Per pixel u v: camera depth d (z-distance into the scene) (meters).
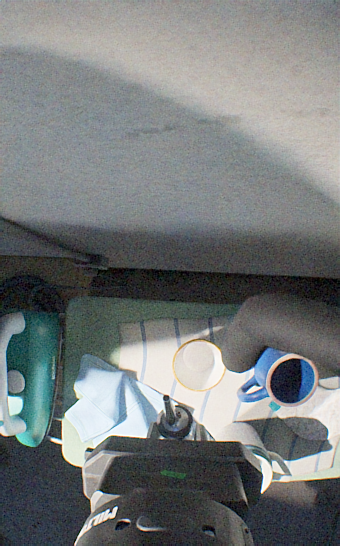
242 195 0.328
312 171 0.246
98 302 0.551
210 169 0.266
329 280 1.356
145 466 0.168
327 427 0.483
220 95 0.159
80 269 1.023
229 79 0.144
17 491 1.399
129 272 1.445
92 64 0.136
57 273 1.020
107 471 0.160
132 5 0.099
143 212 0.425
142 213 0.430
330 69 0.123
